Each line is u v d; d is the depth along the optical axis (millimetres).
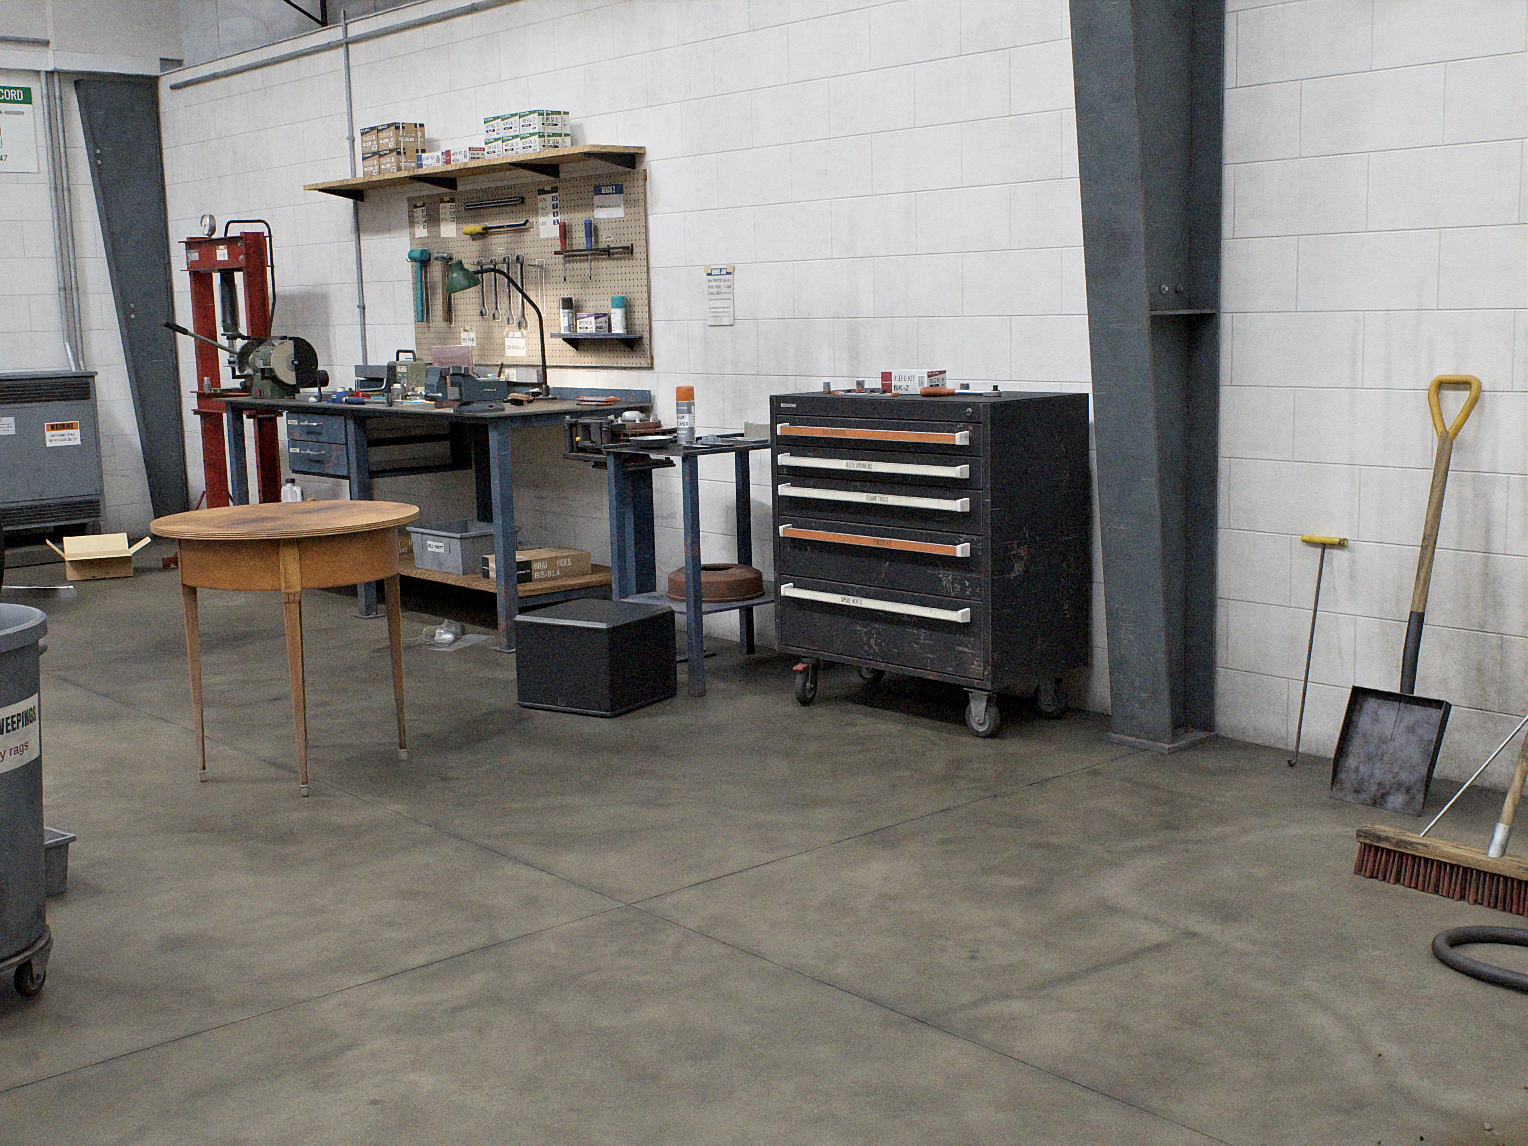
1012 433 5027
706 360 6715
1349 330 4681
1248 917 3667
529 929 3708
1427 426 4548
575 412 6792
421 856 4222
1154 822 4337
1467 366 4448
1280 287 4821
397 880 4049
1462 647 4550
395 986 3416
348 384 8868
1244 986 3306
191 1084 3005
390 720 5627
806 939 3608
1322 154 4677
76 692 6172
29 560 9338
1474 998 3222
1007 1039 3099
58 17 9705
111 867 4200
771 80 6251
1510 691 4467
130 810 4681
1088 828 4302
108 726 5647
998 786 4690
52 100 9849
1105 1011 3208
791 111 6194
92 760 5219
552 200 7310
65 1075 3054
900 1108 2846
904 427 5193
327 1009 3312
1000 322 5590
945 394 5248
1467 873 3746
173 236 10236
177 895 3985
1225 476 5028
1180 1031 3113
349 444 7432
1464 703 4565
